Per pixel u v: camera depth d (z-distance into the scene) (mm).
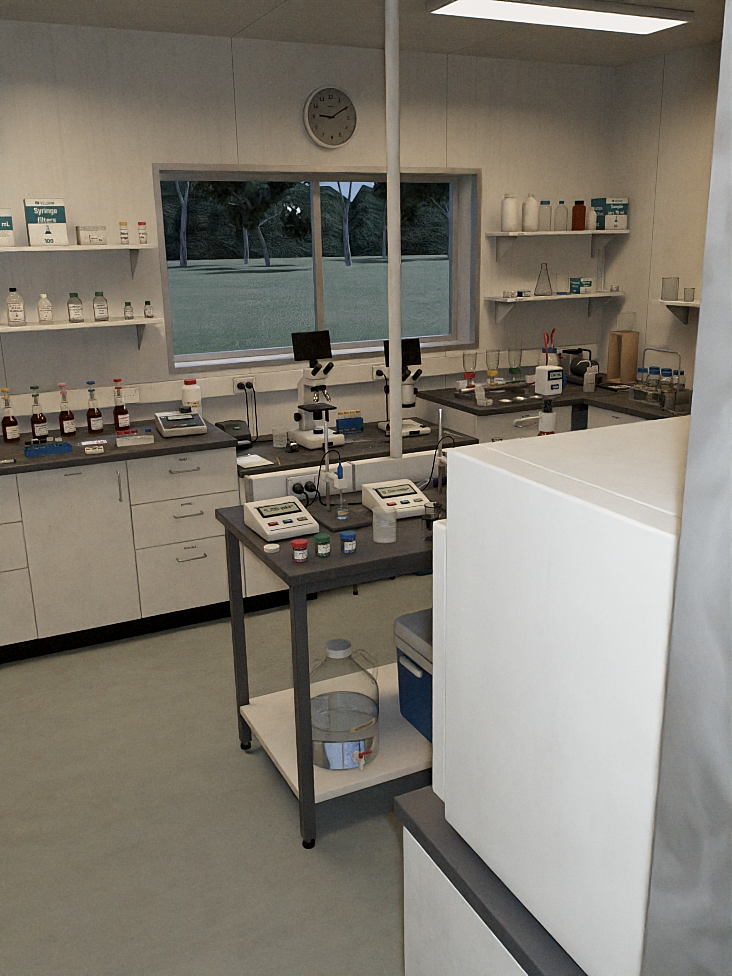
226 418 4642
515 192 5076
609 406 4616
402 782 2961
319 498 2950
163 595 4035
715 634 612
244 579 4218
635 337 5160
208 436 4051
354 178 4840
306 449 4409
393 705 3098
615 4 3694
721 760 623
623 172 5223
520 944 1123
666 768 676
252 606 4328
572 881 1047
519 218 5130
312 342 4384
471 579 1161
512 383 4972
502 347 5296
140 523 3905
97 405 4141
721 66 543
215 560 4106
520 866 1150
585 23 3885
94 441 3992
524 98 4955
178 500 3956
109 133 4061
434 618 1280
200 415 4396
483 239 5059
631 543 871
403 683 2964
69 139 3994
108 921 2383
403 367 4626
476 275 5092
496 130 4927
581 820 1013
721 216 558
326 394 4390
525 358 5328
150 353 4386
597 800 980
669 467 1056
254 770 3045
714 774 631
